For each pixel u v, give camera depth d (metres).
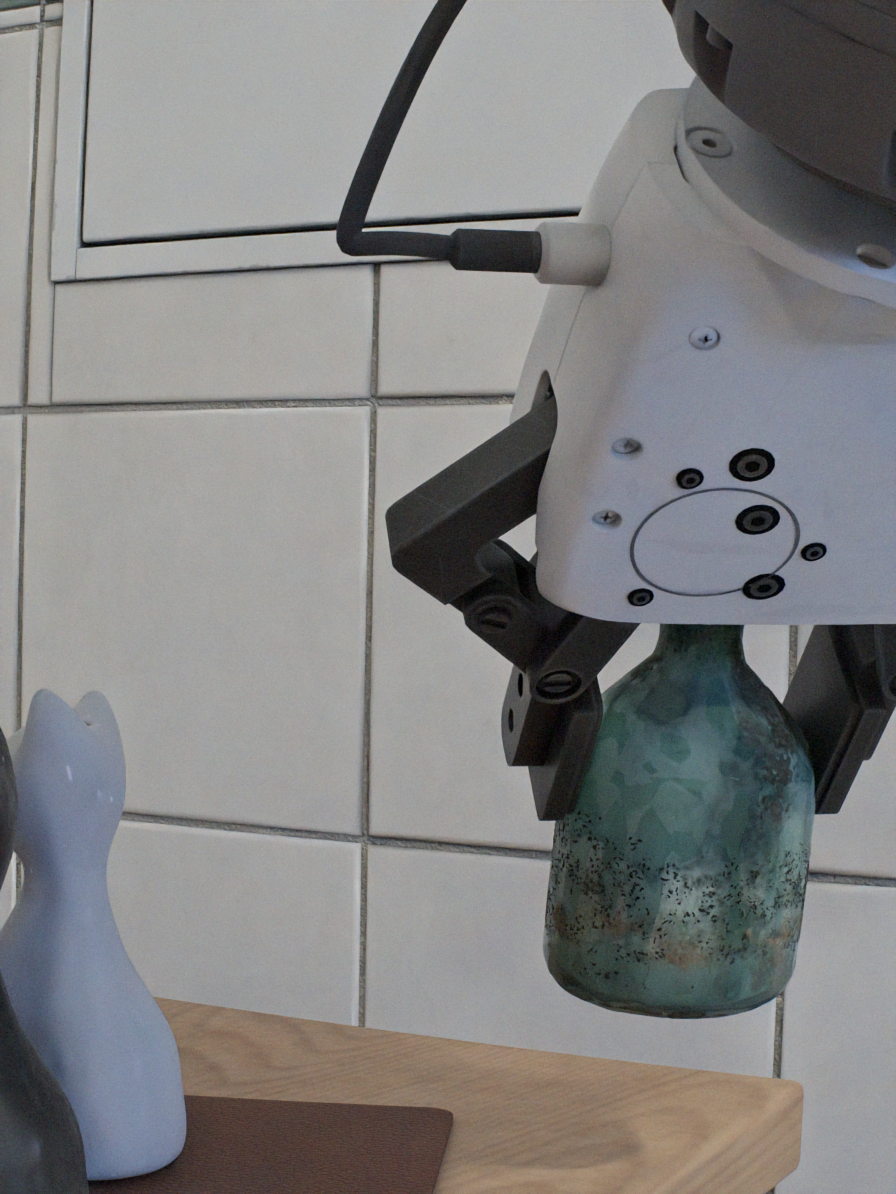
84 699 0.496
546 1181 0.493
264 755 0.762
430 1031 0.732
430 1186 0.480
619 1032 0.700
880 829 0.660
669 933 0.456
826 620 0.419
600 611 0.409
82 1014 0.469
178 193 0.775
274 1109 0.546
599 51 0.699
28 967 0.471
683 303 0.352
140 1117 0.469
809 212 0.344
